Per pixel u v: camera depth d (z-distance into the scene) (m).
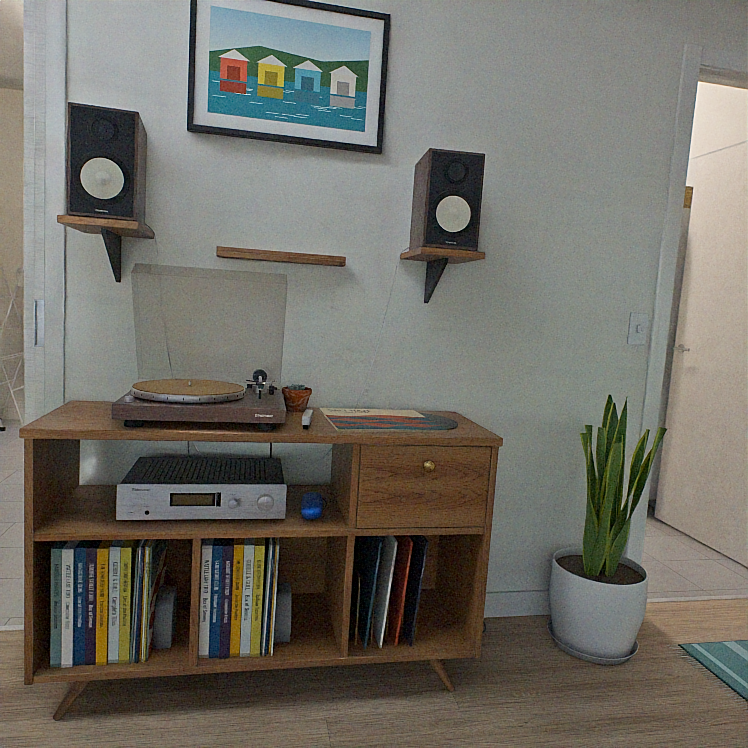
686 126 2.142
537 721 1.667
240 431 1.520
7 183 4.761
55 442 1.583
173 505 1.560
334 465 1.904
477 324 2.089
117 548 1.528
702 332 3.180
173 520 1.586
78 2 1.726
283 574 1.983
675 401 3.360
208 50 1.786
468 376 2.106
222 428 1.541
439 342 2.069
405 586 1.701
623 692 1.823
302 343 1.975
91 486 1.817
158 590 1.695
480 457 1.656
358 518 1.606
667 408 3.422
